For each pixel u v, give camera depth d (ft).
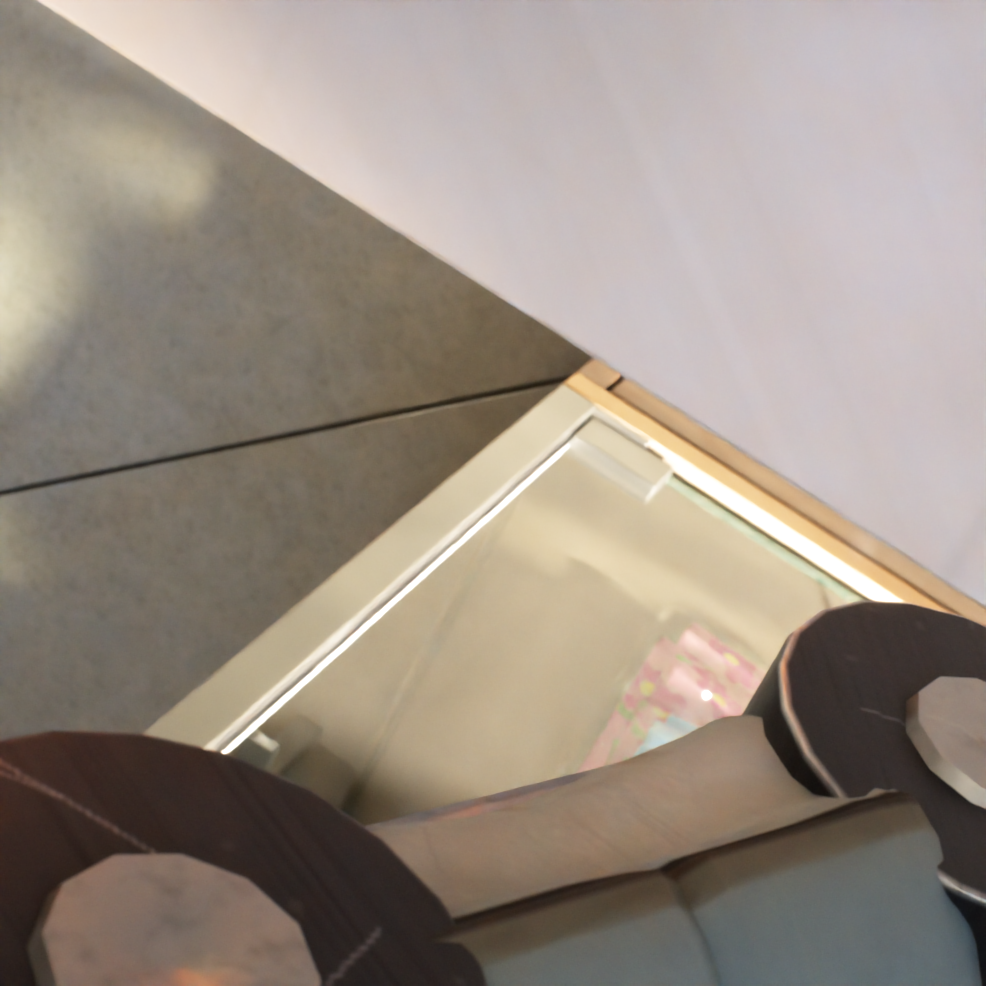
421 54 1.075
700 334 1.077
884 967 0.210
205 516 4.884
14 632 5.166
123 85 4.589
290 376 4.694
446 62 1.072
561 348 4.467
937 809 0.226
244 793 0.187
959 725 0.235
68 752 0.183
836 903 0.209
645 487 3.775
